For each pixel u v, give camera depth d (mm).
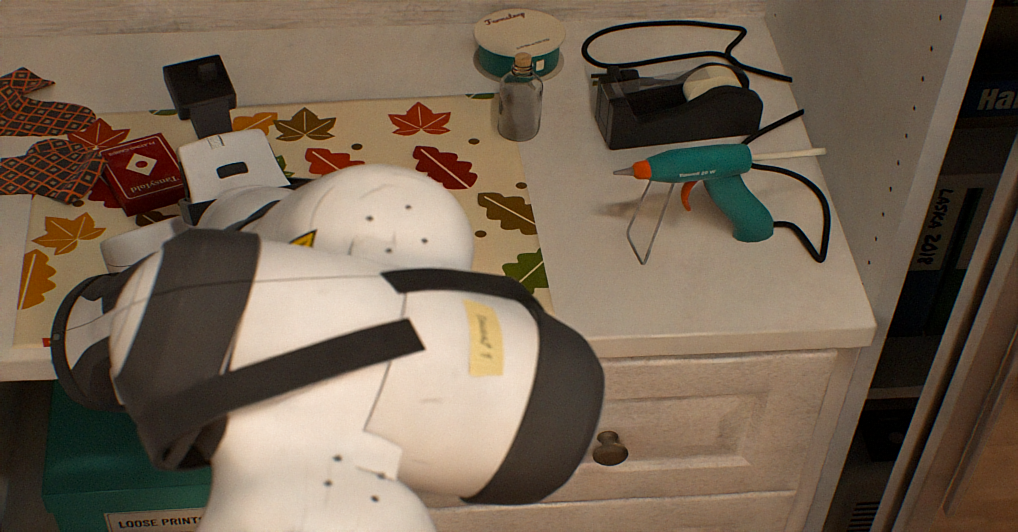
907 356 1634
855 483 1751
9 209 1454
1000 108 1393
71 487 1606
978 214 1517
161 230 1208
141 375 673
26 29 1647
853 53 1398
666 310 1376
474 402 693
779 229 1456
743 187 1391
